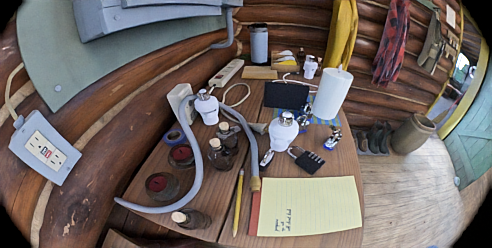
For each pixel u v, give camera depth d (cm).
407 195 66.9
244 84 56.9
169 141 33.7
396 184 79.3
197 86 59.3
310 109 36.8
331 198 22.0
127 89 29.6
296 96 40.0
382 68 72.6
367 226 59.3
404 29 44.1
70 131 16.5
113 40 18.3
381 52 67.0
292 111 43.5
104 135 25.7
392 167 93.5
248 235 18.0
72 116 16.4
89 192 18.1
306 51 92.7
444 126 96.2
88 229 13.3
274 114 42.7
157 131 40.9
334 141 29.6
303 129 35.5
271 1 70.2
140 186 25.7
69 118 15.8
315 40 83.6
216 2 28.9
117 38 18.9
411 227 40.3
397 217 55.1
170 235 48.2
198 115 43.9
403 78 78.4
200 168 26.3
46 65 8.2
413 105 91.0
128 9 11.4
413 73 72.9
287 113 25.9
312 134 36.2
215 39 64.4
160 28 28.2
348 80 29.7
